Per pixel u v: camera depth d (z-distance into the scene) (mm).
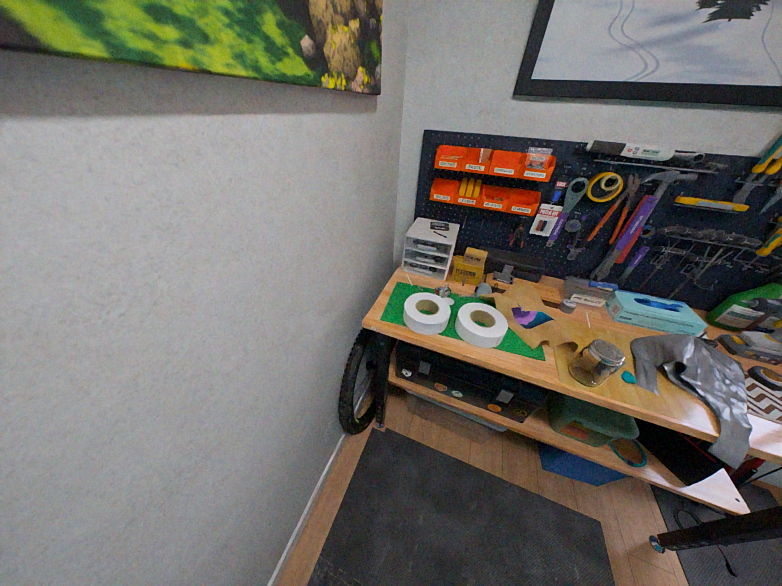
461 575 989
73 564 309
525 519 1135
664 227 842
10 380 226
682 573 1017
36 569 276
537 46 721
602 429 874
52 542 284
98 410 295
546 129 836
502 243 1083
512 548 1057
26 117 200
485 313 800
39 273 227
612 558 1046
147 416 351
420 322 746
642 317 827
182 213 328
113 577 361
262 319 523
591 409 924
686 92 666
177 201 319
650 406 614
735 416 586
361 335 1134
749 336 750
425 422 1475
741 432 562
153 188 292
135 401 331
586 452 972
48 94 207
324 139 564
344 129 628
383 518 1118
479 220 1064
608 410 923
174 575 471
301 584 956
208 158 341
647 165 722
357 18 511
